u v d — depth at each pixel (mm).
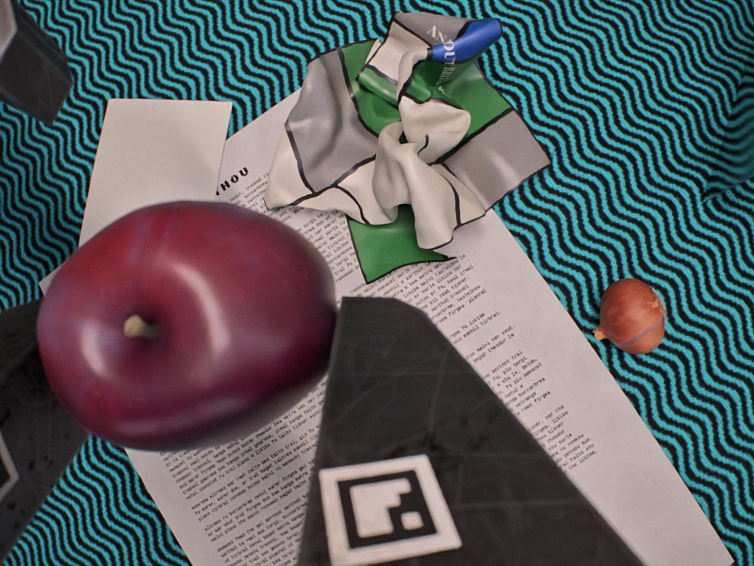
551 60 327
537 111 324
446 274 320
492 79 330
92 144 359
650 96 317
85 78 366
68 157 360
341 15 347
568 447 300
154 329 73
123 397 68
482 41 273
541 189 319
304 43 348
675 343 300
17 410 75
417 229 267
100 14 371
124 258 69
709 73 314
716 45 315
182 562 319
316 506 51
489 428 62
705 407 294
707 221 305
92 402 69
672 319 301
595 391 302
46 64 85
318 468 56
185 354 68
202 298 68
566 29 328
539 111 324
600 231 312
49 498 334
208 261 69
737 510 285
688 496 289
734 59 313
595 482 296
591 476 297
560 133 321
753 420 289
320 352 83
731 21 316
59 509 333
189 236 71
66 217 355
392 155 258
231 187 342
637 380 300
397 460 57
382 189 284
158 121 353
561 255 313
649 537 289
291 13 352
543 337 309
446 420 64
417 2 342
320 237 331
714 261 302
